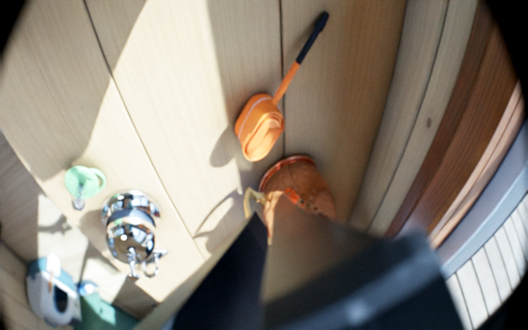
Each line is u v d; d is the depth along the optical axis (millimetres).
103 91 182
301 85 248
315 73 242
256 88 236
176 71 198
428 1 168
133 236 260
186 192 306
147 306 2773
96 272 1936
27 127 162
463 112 140
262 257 105
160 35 171
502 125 110
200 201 327
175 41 179
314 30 201
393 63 255
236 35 193
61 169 213
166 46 179
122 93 192
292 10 189
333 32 212
